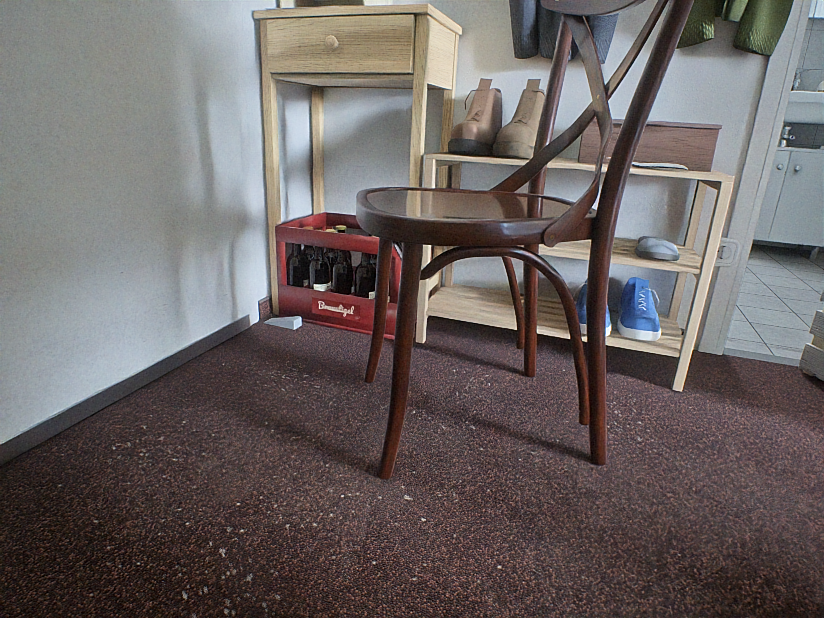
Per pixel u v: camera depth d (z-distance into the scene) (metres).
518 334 1.224
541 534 0.783
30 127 0.822
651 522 0.815
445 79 1.405
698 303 1.165
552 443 1.015
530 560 0.734
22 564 0.680
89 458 0.903
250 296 1.496
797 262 2.652
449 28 1.351
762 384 1.294
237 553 0.722
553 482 0.901
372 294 1.476
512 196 1.060
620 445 1.016
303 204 1.714
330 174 1.729
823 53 2.674
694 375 1.328
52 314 0.911
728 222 1.361
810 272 2.457
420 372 1.282
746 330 1.659
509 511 0.828
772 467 0.962
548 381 1.265
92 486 0.835
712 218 1.108
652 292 1.485
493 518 0.812
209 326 1.324
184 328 1.238
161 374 1.181
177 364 1.226
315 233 1.452
